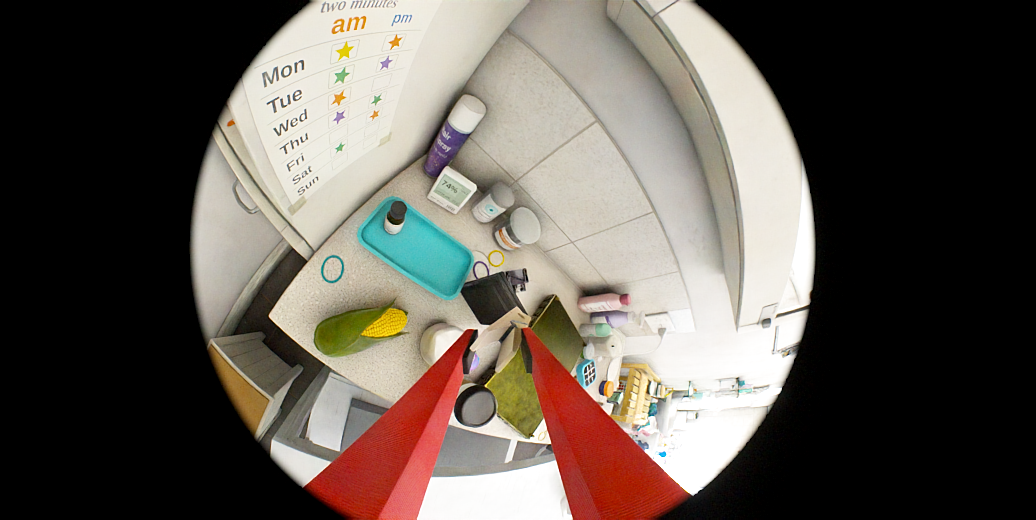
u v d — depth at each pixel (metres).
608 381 0.543
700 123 0.127
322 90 0.081
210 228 0.203
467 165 0.428
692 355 0.659
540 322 0.434
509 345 0.068
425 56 0.142
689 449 1.623
